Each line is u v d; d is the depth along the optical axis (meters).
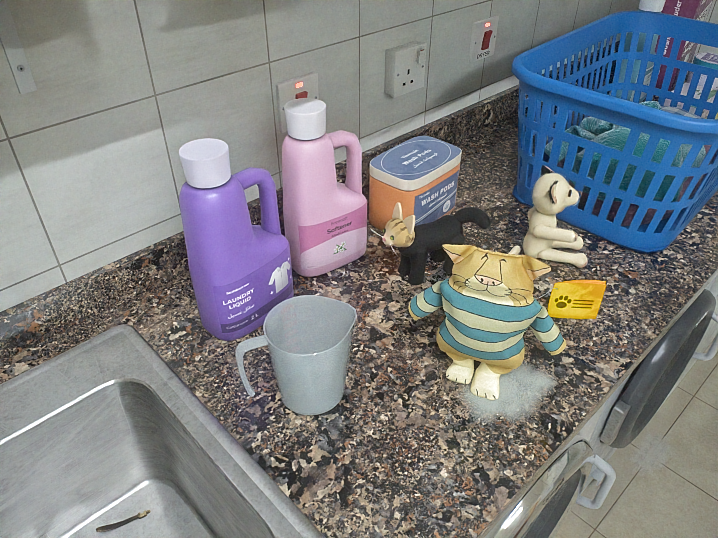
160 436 0.842
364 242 0.994
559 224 1.094
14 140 0.709
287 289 0.885
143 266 0.907
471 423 0.736
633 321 0.885
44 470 0.768
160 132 0.844
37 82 0.698
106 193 0.828
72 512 0.832
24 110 0.702
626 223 1.067
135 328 0.869
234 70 0.883
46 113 0.721
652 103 1.080
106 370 0.800
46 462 0.765
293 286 0.948
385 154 1.046
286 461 0.691
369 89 1.108
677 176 0.906
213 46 0.840
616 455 1.723
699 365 2.007
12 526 0.769
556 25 1.480
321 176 0.860
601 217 1.031
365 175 1.188
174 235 0.939
